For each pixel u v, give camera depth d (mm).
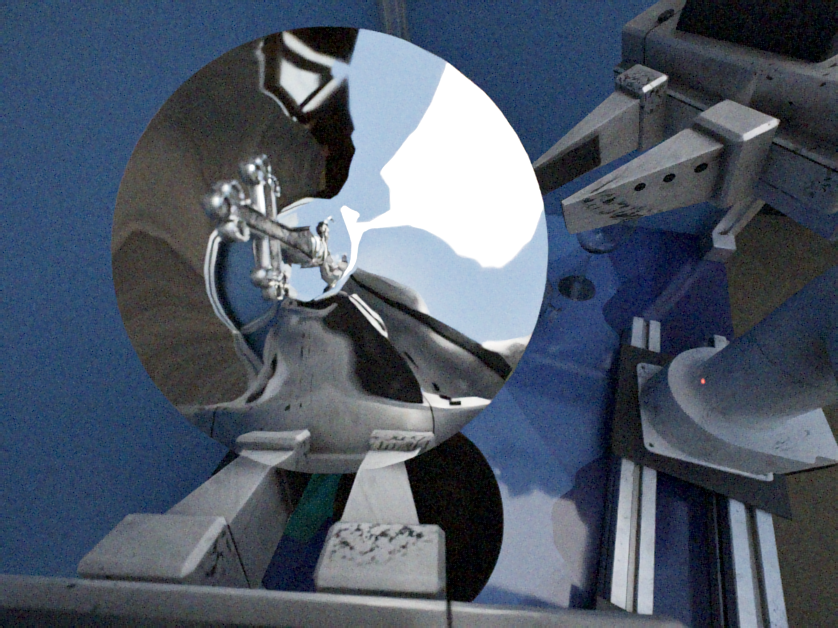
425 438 80
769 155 107
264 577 399
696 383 340
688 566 348
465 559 291
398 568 53
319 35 77
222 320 79
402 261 73
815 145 95
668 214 634
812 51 92
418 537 58
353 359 77
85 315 298
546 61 528
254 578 76
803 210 110
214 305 79
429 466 363
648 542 335
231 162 78
